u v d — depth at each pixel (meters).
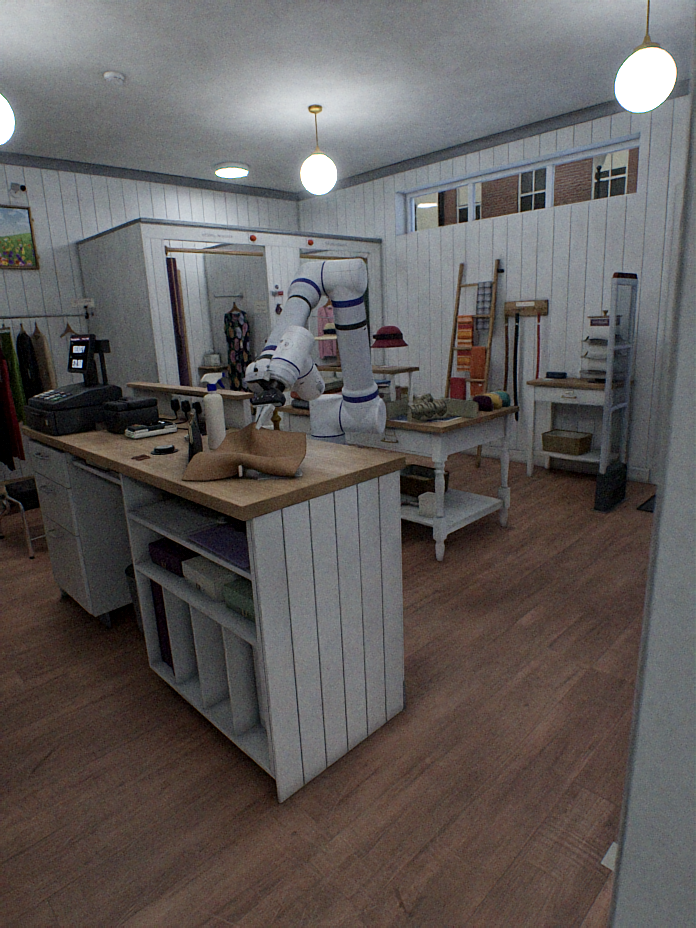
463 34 2.897
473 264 5.031
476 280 5.044
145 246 4.051
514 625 2.447
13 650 2.424
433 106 3.909
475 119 4.207
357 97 3.689
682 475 0.324
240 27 2.726
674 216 3.814
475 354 4.991
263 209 6.182
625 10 2.697
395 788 1.621
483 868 1.365
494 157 4.676
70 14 2.513
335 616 1.630
